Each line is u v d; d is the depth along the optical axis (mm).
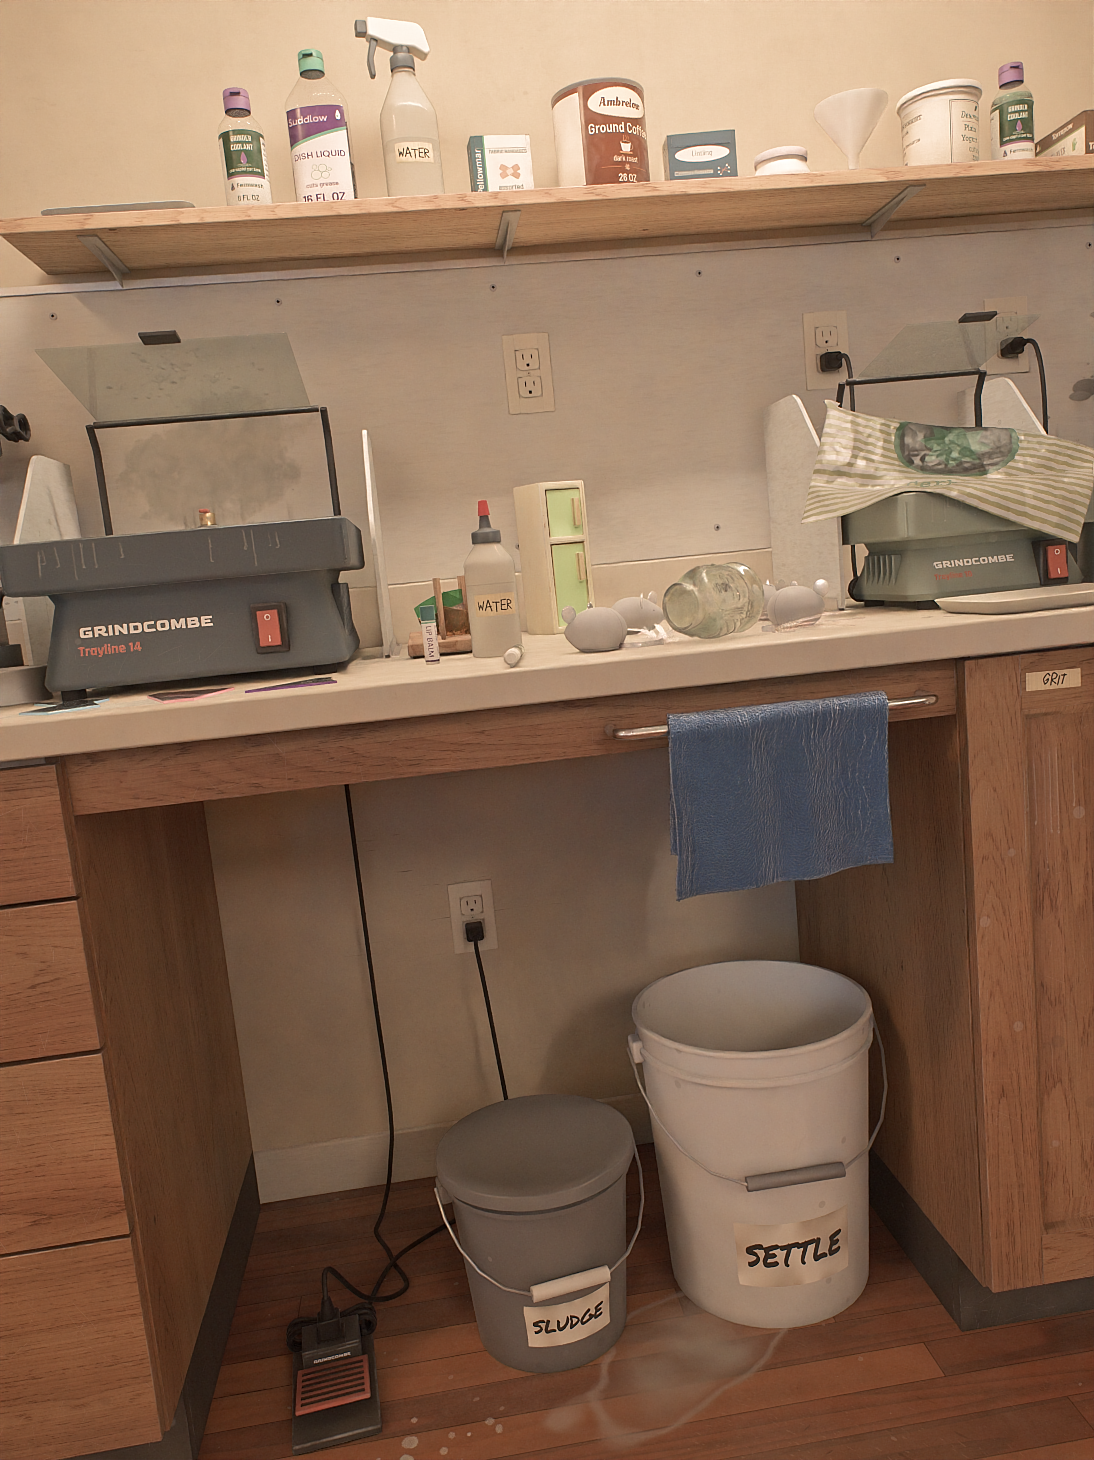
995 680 1151
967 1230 1290
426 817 1728
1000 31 1678
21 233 1379
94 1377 1130
